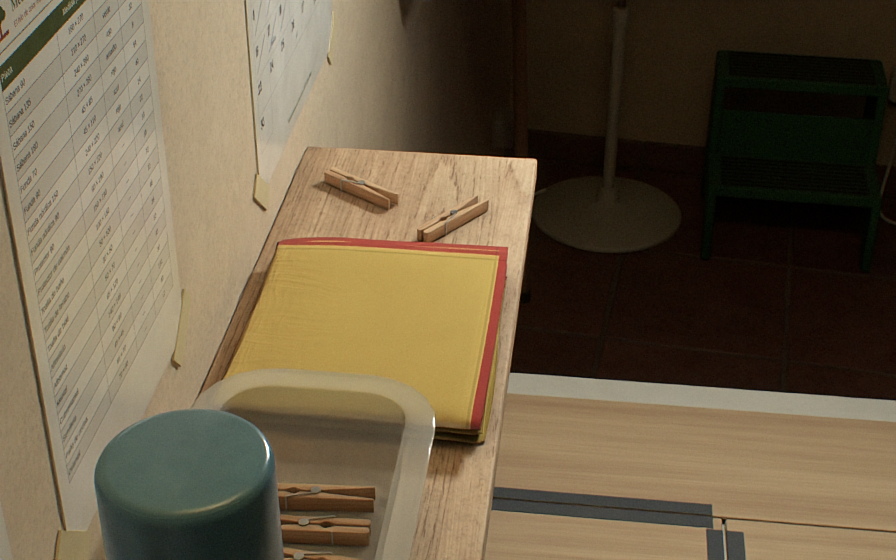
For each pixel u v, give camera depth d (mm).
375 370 932
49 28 648
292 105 1176
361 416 894
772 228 3828
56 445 692
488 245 1107
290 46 1154
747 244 3758
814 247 3746
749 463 1647
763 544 1534
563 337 3399
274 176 1134
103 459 514
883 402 1765
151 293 828
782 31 3805
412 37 1904
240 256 1040
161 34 818
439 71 2253
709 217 3630
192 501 495
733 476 1628
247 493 500
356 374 928
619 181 4001
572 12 3909
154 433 526
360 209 1154
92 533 758
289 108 1166
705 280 3611
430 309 989
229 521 496
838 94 3613
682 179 4058
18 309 638
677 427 1703
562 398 1750
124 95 757
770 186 3585
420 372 926
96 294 735
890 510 1580
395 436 910
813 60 3717
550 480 1622
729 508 1582
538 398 1750
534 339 3392
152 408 850
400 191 1179
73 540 723
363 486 846
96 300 735
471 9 2727
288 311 990
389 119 1743
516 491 1605
